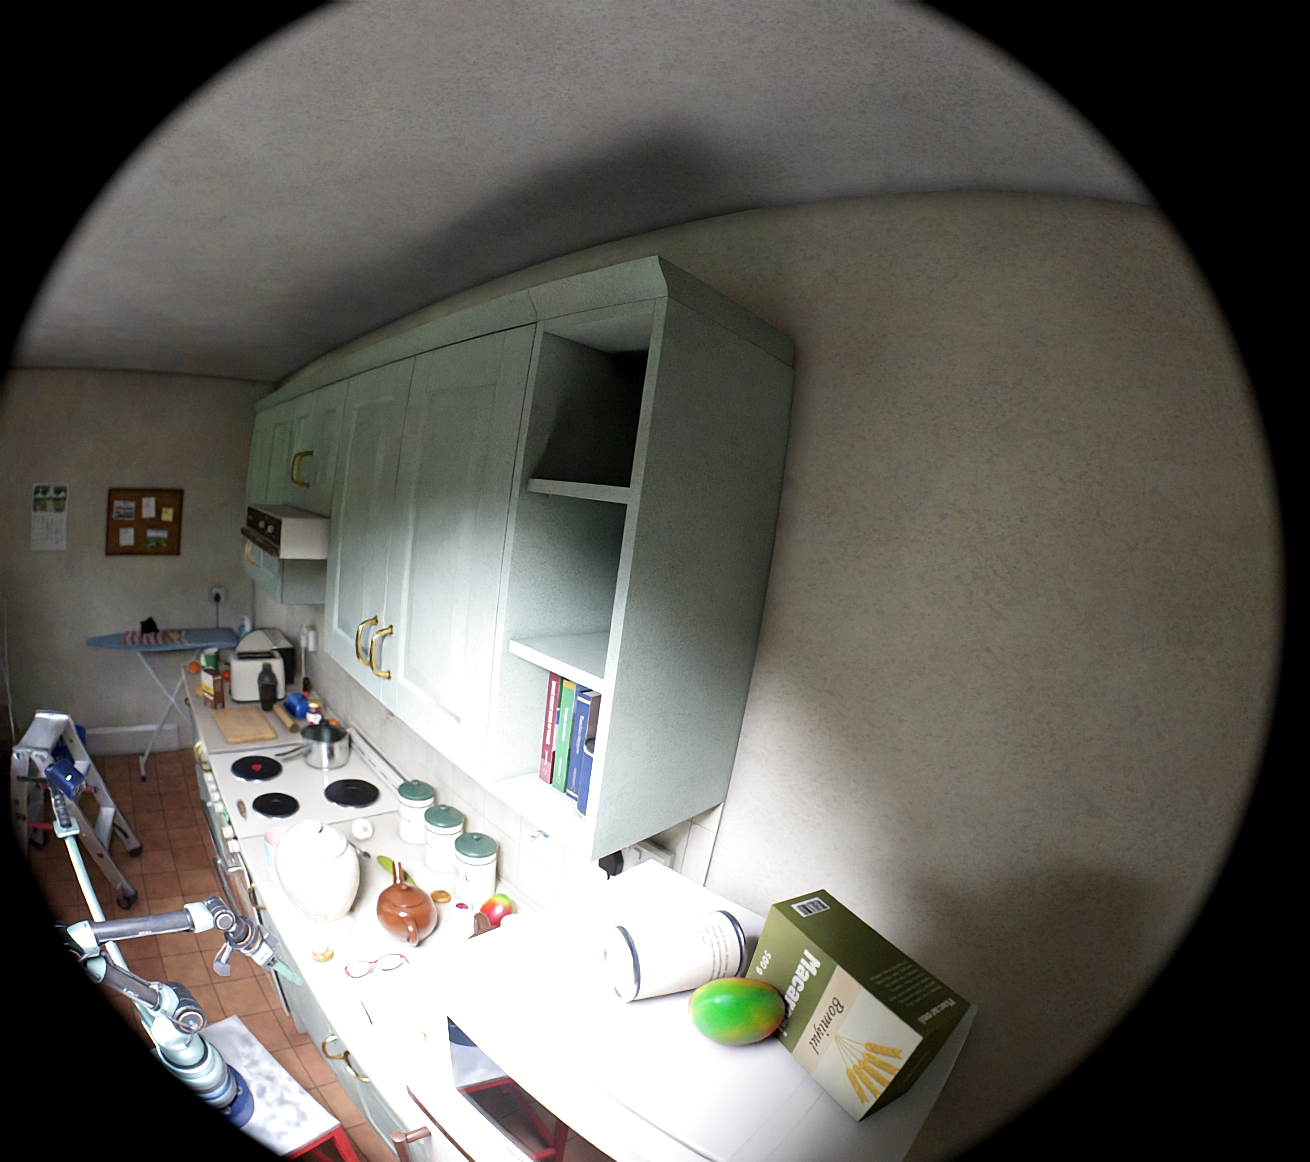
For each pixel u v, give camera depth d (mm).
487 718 865
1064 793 574
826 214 784
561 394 819
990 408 647
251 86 449
